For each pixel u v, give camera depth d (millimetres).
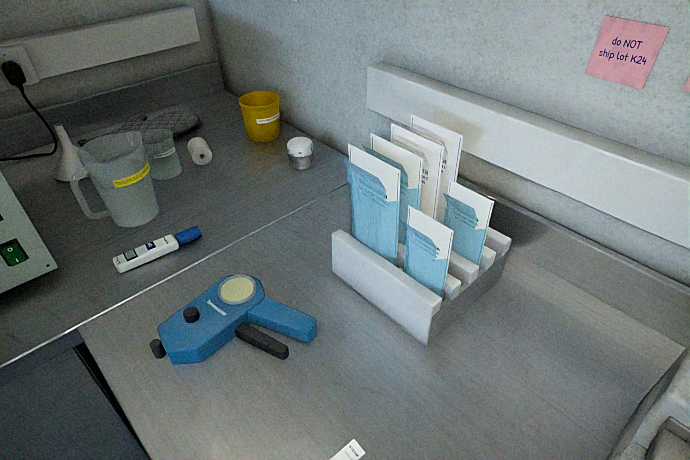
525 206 789
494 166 800
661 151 591
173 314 667
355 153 624
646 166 573
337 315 708
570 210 728
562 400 594
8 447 737
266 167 1055
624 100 596
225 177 1022
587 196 648
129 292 749
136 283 765
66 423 798
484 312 711
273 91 1239
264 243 843
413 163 612
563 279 766
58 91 1131
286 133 1187
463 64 754
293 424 571
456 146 659
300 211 920
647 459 401
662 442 409
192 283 764
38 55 1030
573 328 685
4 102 1064
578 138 631
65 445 821
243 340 661
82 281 770
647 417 458
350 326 691
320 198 956
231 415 581
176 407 590
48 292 750
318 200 950
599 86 611
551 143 653
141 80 1259
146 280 770
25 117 1085
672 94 553
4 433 719
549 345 661
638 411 504
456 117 759
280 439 556
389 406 589
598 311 711
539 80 669
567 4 595
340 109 1054
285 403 593
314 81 1081
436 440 554
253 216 908
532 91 685
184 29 1230
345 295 741
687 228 568
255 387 612
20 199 960
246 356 650
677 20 517
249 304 680
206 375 626
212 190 982
